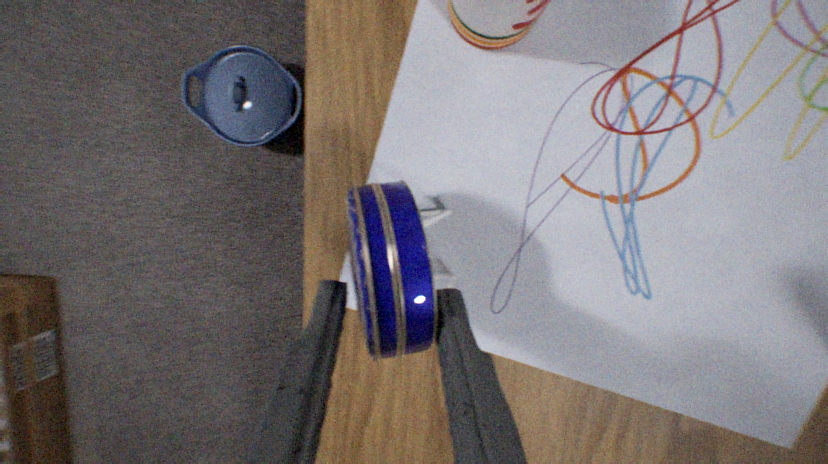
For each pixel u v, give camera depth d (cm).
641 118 16.7
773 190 16.9
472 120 17.2
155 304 100.8
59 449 106.4
